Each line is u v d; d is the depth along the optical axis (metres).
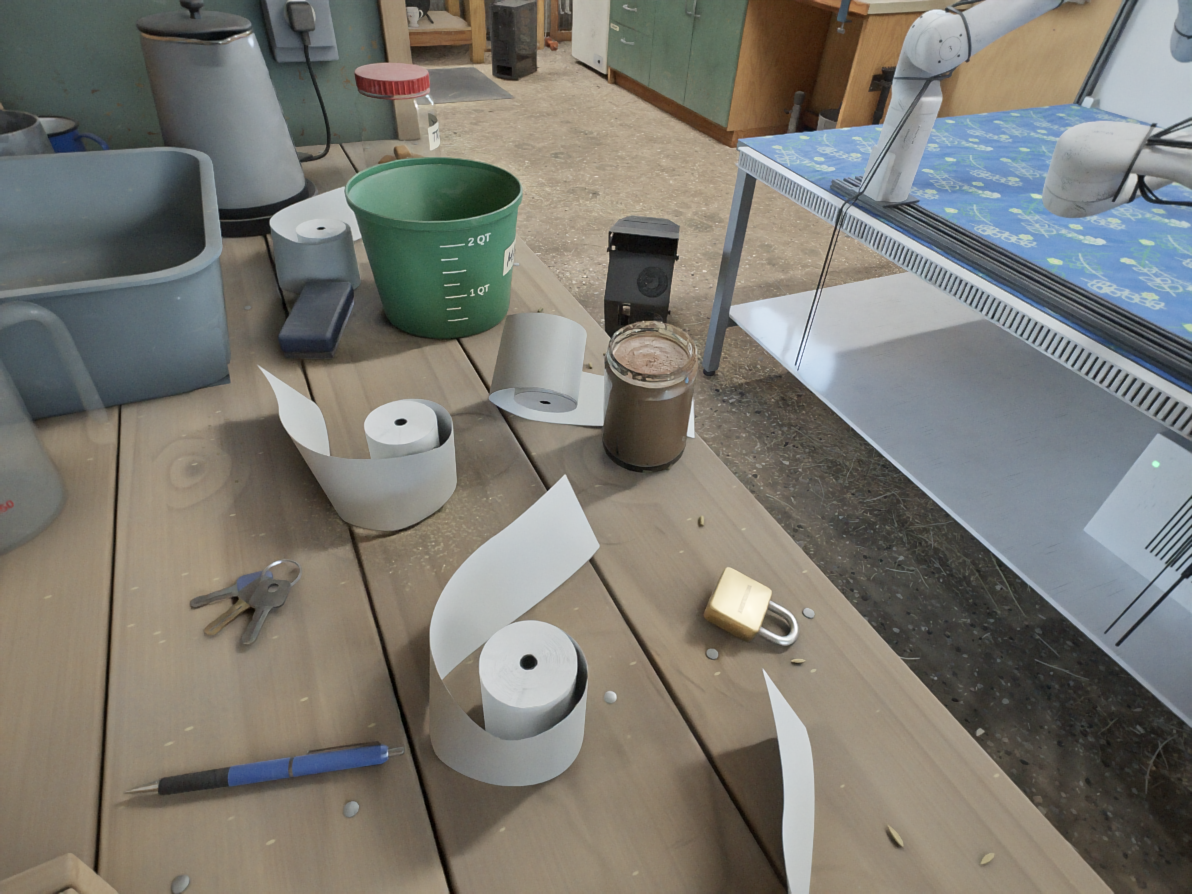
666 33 4.280
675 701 0.429
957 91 3.320
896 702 0.432
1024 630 1.577
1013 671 1.494
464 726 0.349
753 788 0.388
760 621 0.453
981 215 1.501
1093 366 1.104
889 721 0.422
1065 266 1.322
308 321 0.683
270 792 0.374
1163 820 1.277
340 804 0.371
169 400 0.624
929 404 1.828
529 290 0.812
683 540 0.525
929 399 1.845
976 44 1.272
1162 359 1.050
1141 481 1.370
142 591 0.468
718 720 0.417
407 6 5.104
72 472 0.550
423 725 0.406
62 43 0.950
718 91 3.968
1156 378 1.043
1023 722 1.406
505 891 0.344
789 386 2.265
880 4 2.952
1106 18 2.720
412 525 0.524
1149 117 2.102
